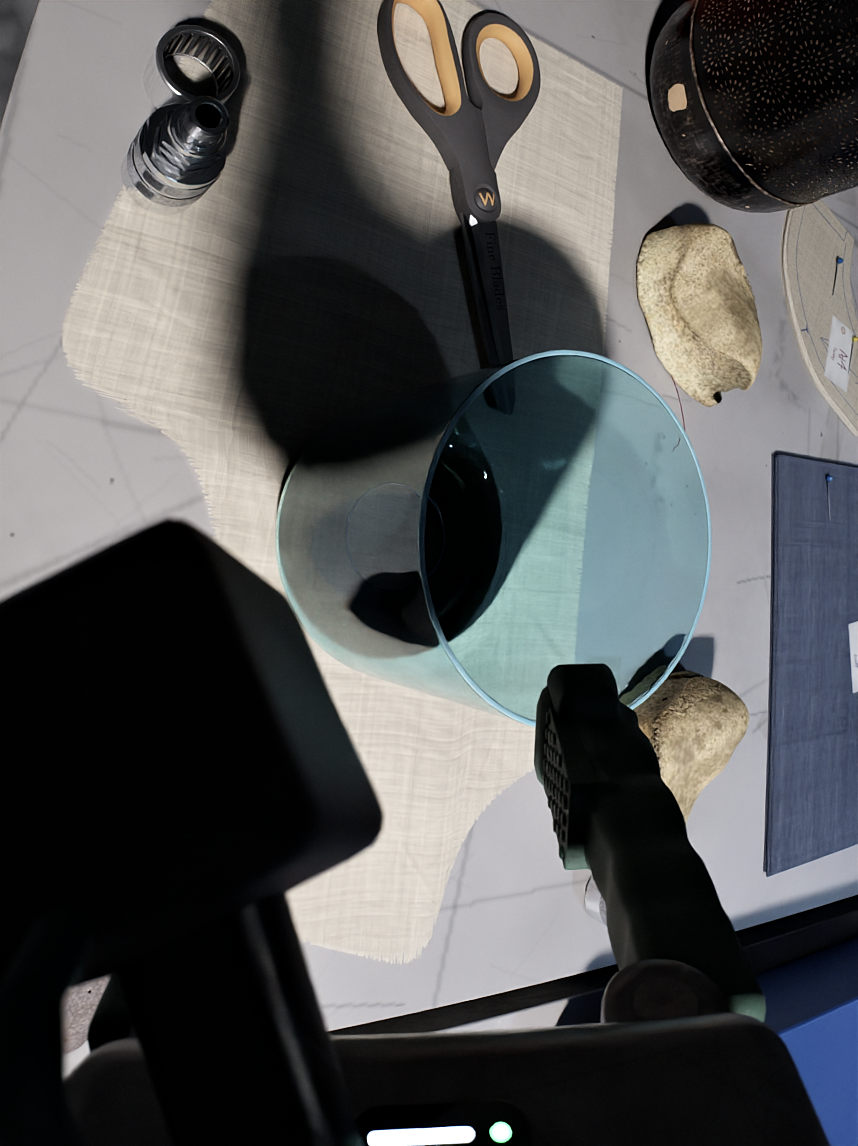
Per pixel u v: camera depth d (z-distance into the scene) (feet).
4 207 0.906
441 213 1.271
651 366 1.516
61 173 0.947
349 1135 0.190
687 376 1.528
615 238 1.496
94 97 0.978
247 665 0.167
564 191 1.429
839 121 1.315
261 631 0.187
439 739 1.172
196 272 1.035
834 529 1.789
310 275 1.130
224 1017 0.178
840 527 1.804
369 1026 1.109
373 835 0.203
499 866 1.212
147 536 0.175
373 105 1.217
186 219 1.033
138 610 0.167
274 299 1.095
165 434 0.996
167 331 1.006
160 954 0.177
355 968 1.057
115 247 0.976
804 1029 1.589
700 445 1.573
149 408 0.983
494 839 1.212
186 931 0.169
